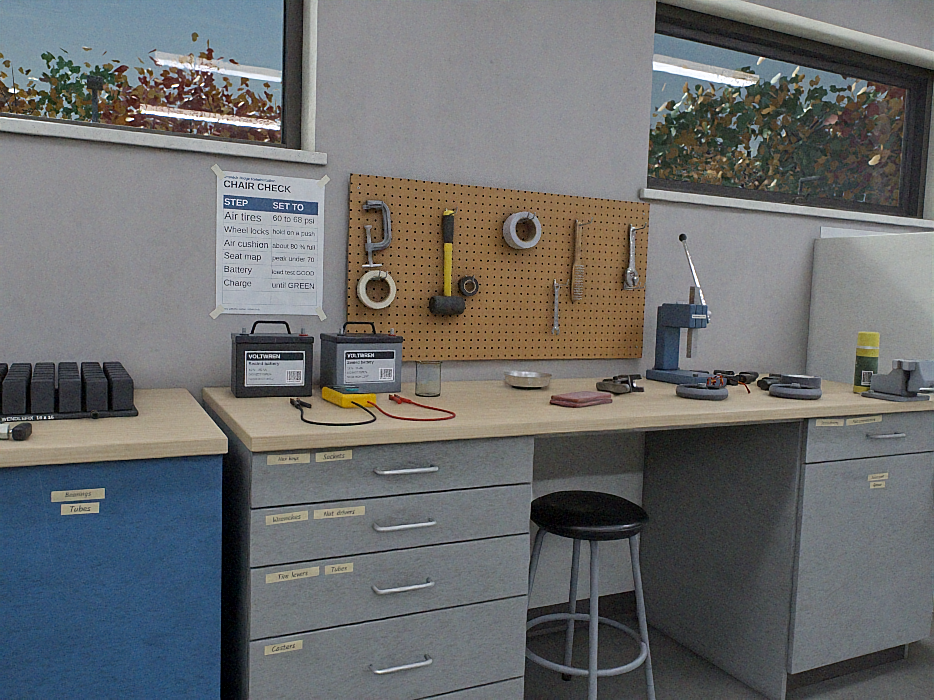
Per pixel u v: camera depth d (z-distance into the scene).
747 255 2.965
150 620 1.437
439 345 2.395
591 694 1.948
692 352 2.580
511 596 1.798
